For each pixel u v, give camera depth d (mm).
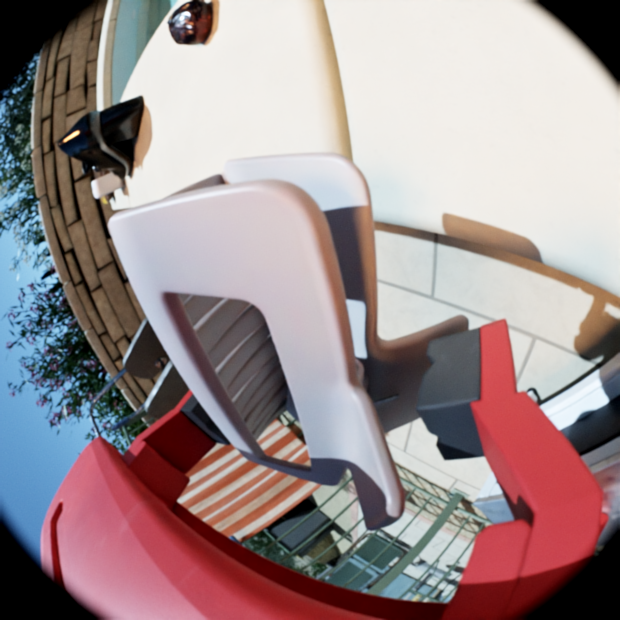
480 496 382
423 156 80
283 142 121
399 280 764
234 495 1146
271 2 68
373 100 79
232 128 141
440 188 82
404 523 1617
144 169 312
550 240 60
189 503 1070
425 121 72
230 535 941
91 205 1112
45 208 869
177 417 81
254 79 109
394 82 69
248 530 968
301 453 1296
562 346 454
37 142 640
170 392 788
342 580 2015
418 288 729
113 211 1229
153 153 260
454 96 59
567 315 421
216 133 155
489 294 573
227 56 109
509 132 53
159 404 773
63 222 1007
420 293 732
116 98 533
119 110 210
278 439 1407
